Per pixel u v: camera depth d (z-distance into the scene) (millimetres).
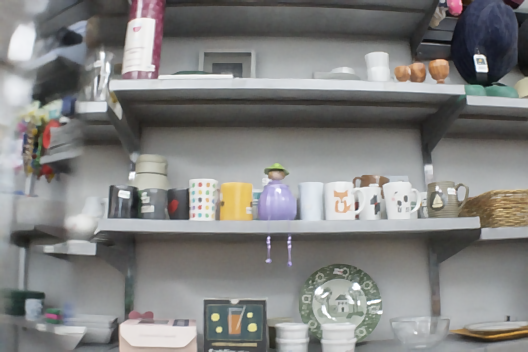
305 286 1392
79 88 109
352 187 1209
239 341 1104
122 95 1339
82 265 1460
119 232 1316
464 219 1170
